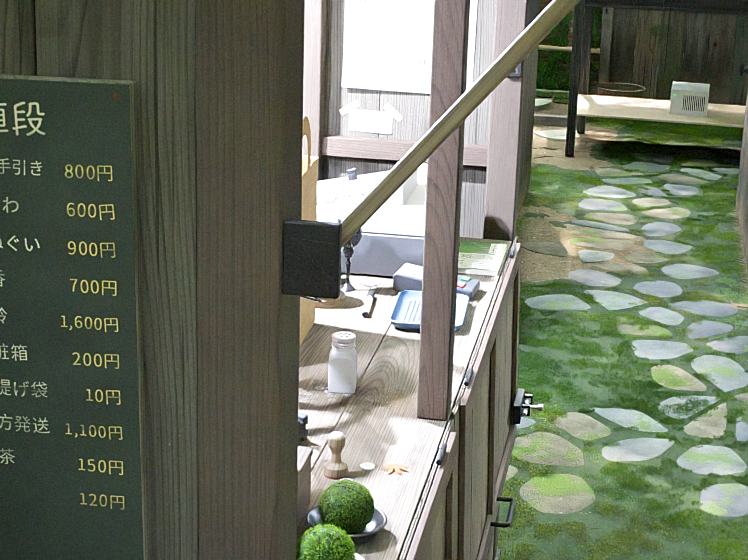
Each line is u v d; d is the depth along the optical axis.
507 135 3.417
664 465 4.342
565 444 4.463
